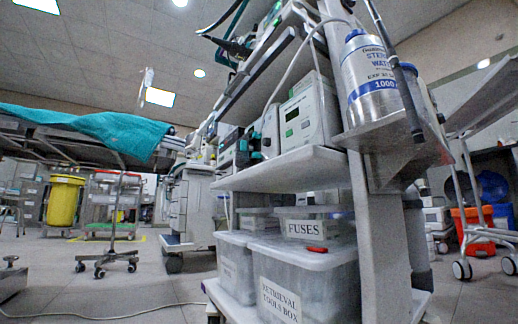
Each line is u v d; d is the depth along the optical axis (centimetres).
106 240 217.3
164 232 338.5
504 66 46.1
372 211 31.9
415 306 39.5
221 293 55.9
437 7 185.4
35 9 158.9
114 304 69.7
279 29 45.2
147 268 125.2
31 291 64.3
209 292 58.4
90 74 286.6
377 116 23.0
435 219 143.7
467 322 47.4
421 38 220.6
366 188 32.4
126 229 228.9
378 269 29.1
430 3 182.3
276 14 58.7
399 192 39.0
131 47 245.7
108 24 203.3
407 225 56.9
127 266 124.9
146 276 109.1
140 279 103.0
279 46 43.5
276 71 52.7
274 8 60.6
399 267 34.4
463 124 91.1
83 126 60.1
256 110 74.4
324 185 68.0
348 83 28.7
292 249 37.3
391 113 22.2
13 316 43.7
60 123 54.4
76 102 362.5
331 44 43.5
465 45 175.7
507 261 71.4
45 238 182.0
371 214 31.4
